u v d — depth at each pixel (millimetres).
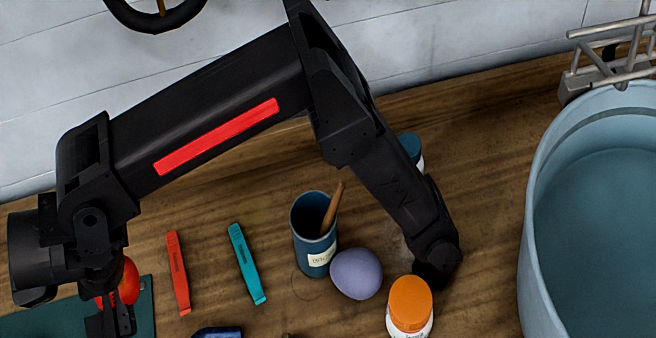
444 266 837
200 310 859
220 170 954
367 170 649
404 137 862
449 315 877
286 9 538
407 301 825
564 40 1053
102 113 515
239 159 952
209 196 950
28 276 522
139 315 844
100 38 748
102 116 514
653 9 1070
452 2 915
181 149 517
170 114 510
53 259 529
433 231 780
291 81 521
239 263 884
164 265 889
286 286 885
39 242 513
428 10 911
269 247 914
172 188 943
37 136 811
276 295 878
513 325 874
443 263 828
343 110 547
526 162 1012
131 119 514
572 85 878
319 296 881
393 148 651
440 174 992
